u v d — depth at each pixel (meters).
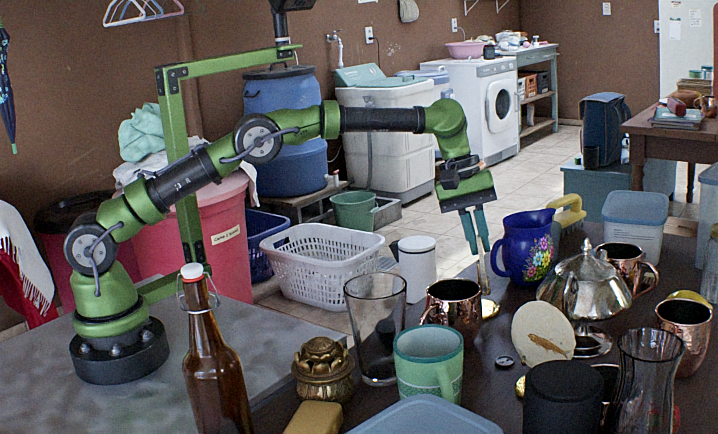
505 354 0.948
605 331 0.962
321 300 2.898
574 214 1.404
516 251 1.135
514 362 0.917
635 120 2.629
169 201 0.956
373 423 0.653
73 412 0.879
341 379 0.845
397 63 4.882
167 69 1.050
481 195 1.026
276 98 3.420
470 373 0.909
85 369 0.950
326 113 0.967
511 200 4.198
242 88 3.737
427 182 4.403
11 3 2.560
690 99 2.823
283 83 3.420
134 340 0.992
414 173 4.245
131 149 2.239
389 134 4.067
